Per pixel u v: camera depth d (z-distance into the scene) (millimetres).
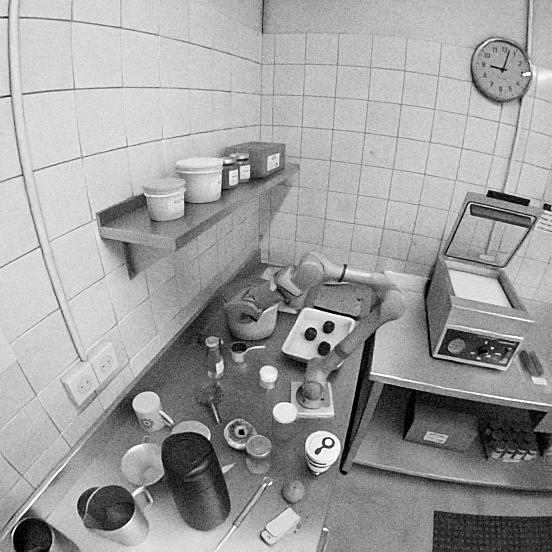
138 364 972
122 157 741
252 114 1412
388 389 1876
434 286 1388
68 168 595
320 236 1707
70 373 682
